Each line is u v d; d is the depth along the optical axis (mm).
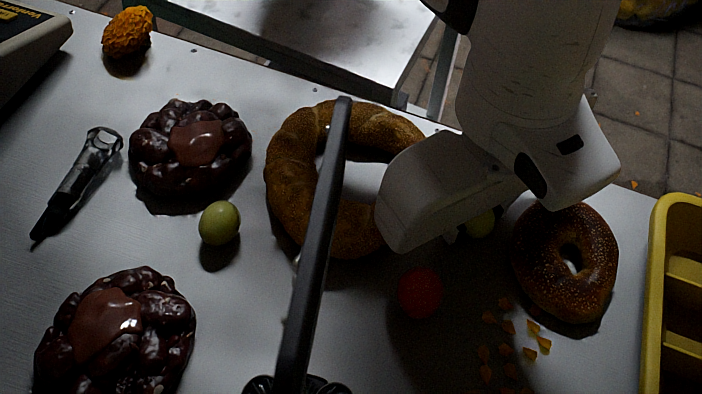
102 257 617
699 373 602
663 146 1826
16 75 681
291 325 299
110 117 707
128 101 722
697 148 1838
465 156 579
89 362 540
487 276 650
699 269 684
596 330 633
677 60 2041
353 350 593
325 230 367
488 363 601
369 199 684
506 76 509
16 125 690
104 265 613
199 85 746
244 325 595
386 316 614
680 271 679
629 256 684
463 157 578
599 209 713
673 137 1851
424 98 1818
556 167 518
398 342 602
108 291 567
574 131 538
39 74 730
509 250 659
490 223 655
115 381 541
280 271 627
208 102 714
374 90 983
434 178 559
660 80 1979
